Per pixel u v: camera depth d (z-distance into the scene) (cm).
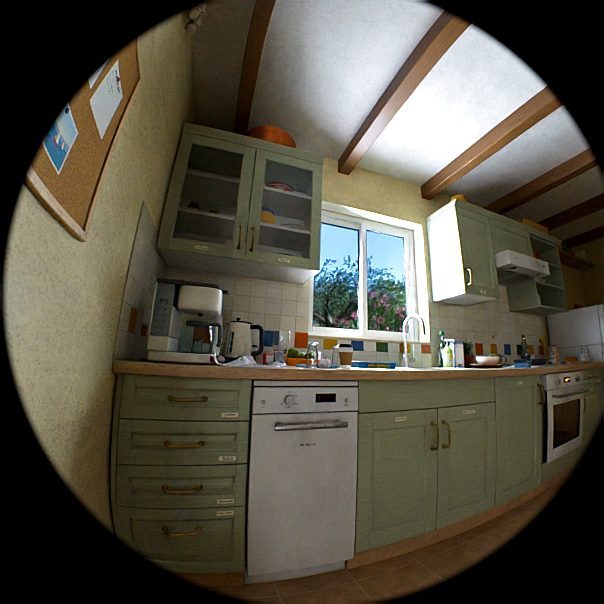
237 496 92.7
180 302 104.4
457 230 198.7
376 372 118.0
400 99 145.0
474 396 139.7
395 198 227.2
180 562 80.4
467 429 134.0
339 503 103.2
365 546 103.7
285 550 92.3
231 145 148.8
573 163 179.2
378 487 111.7
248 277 167.9
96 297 69.7
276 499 95.8
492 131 169.4
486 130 171.9
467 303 219.8
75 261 56.3
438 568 98.8
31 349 41.3
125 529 76.7
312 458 103.7
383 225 231.8
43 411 44.6
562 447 155.2
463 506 124.3
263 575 93.9
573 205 242.5
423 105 158.8
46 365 46.8
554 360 224.6
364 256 218.8
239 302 164.3
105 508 73.4
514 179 218.7
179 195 133.1
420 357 201.3
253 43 115.1
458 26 98.6
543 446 153.8
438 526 116.9
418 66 124.1
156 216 122.2
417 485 117.9
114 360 85.7
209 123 178.1
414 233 238.9
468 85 140.7
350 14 109.0
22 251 36.6
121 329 90.3
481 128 170.9
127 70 58.1
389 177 230.2
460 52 121.4
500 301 246.8
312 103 162.7
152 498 83.1
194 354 100.9
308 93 155.6
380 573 100.5
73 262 55.4
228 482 93.1
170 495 85.7
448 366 181.9
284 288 176.0
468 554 105.5
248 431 99.2
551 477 152.4
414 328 220.5
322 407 109.0
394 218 222.2
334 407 110.7
